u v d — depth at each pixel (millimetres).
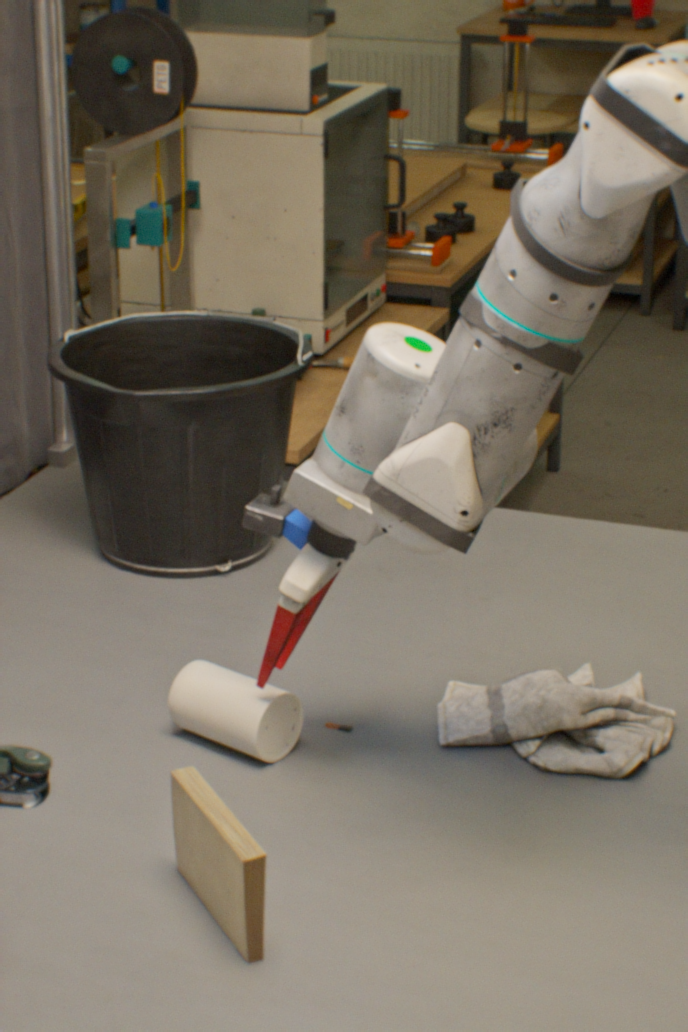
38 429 2949
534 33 6490
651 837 1996
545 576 2595
